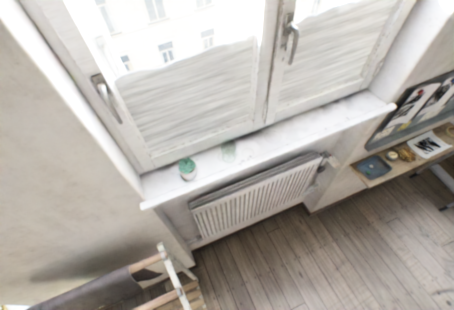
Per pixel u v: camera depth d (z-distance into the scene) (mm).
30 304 1444
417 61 1004
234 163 1090
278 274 2219
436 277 2095
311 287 2139
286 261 2274
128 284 1184
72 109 578
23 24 474
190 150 1079
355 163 1705
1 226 802
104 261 1369
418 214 2399
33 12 519
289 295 2120
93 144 682
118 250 1325
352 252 2264
